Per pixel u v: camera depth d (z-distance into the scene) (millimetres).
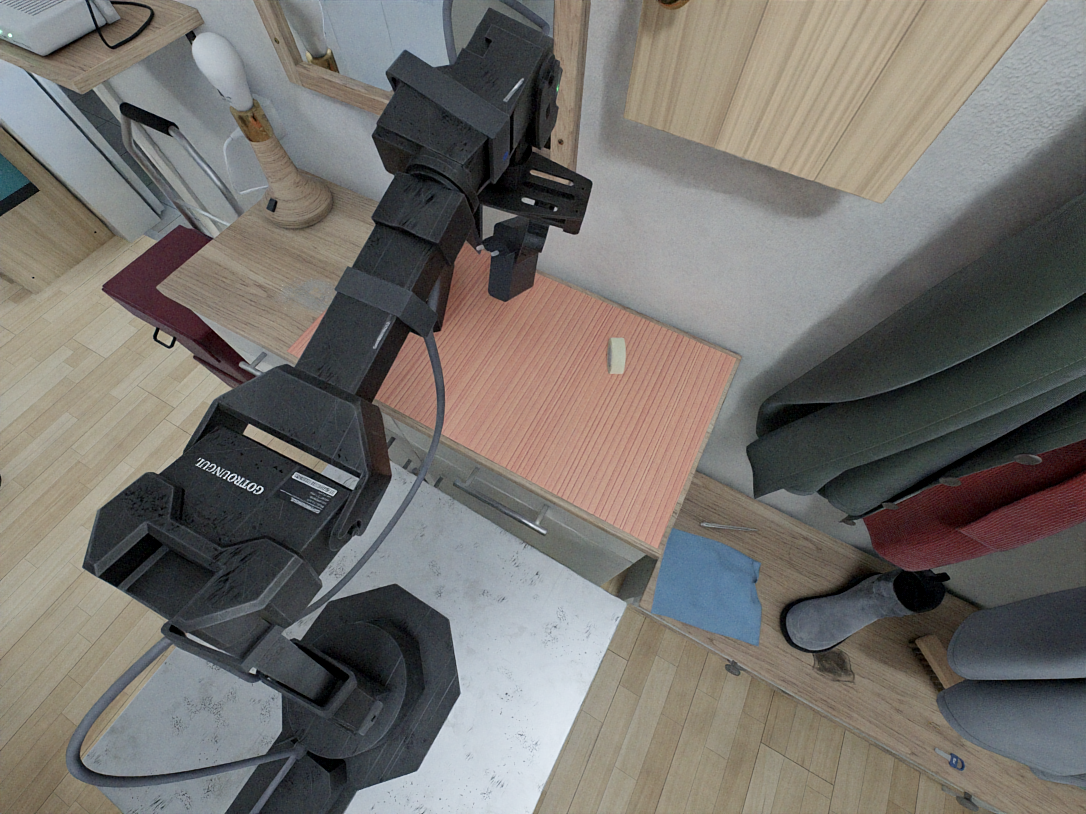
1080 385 368
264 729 528
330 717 377
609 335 742
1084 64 335
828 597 967
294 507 223
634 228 652
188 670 553
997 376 383
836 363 540
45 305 1901
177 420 1678
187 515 215
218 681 548
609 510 615
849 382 499
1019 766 879
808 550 1053
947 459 488
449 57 316
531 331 743
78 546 1476
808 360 691
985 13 281
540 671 557
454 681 544
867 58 324
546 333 742
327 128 801
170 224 2117
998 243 451
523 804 501
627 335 742
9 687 1302
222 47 622
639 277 724
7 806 1186
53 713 1276
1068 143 372
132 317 1880
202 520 214
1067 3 317
